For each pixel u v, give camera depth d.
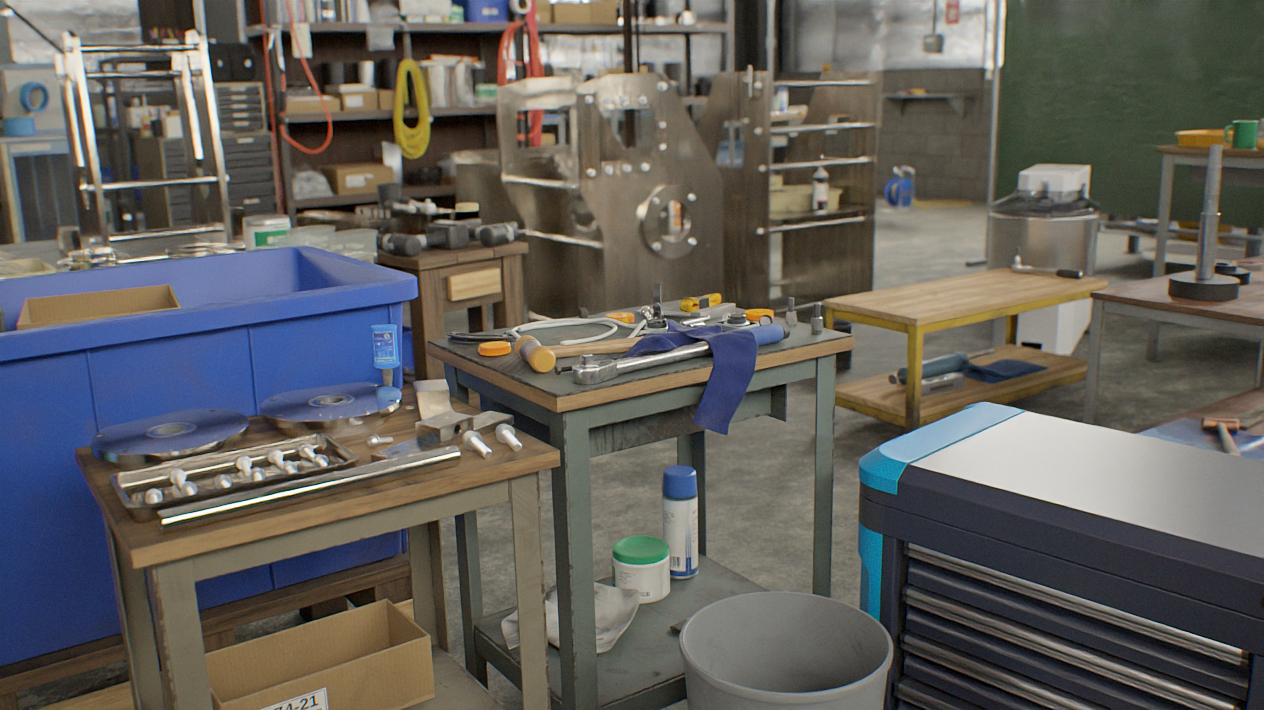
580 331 1.864
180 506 1.193
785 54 11.535
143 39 8.539
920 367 3.192
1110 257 6.610
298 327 1.740
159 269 2.089
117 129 5.955
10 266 2.742
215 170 3.460
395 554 1.951
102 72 3.524
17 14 7.905
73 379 1.555
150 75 3.608
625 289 4.458
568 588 1.585
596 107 4.204
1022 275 3.774
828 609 1.635
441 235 3.279
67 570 1.614
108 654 1.647
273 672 1.626
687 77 7.924
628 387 1.544
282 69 5.774
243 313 1.655
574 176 4.959
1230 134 3.887
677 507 2.053
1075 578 1.524
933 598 1.731
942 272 6.245
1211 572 1.380
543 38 10.356
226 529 1.162
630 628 1.904
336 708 1.530
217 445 1.353
